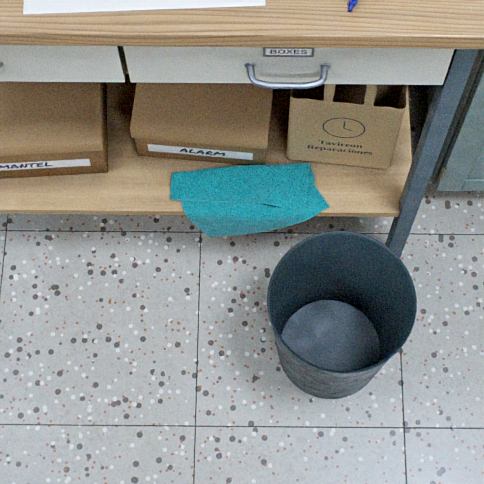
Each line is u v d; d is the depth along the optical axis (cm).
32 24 129.9
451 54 137.0
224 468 199.1
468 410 203.3
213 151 188.1
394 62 138.9
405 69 140.6
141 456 199.8
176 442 200.8
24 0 131.1
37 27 129.7
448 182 207.8
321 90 186.1
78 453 200.0
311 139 184.1
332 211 188.9
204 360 206.8
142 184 190.7
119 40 130.7
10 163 185.4
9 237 216.2
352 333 208.4
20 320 209.7
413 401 203.9
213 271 213.6
